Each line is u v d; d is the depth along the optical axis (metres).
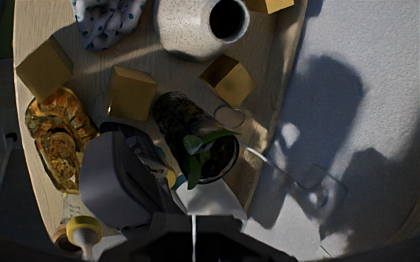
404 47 0.263
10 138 0.967
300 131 0.452
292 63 0.433
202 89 0.438
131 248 0.064
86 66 0.328
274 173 0.520
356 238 0.344
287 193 0.488
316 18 0.392
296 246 0.465
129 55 0.352
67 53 0.305
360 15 0.316
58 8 0.269
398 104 0.283
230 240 0.076
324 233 0.404
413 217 0.136
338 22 0.355
